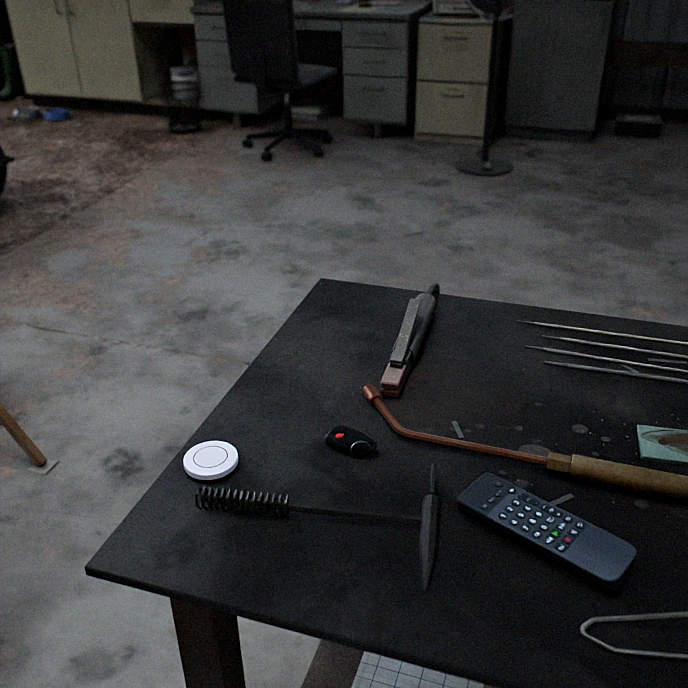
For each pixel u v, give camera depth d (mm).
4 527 1932
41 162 4554
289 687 1532
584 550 712
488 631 662
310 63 5417
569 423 915
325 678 1320
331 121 5249
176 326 2809
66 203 3947
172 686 1539
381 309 1171
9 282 3150
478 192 3985
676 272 3128
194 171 4361
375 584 709
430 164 4401
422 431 906
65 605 1718
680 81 4954
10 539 1896
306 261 3282
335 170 4336
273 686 1534
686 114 5030
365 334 1106
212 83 4976
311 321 1142
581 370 1015
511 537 757
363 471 846
